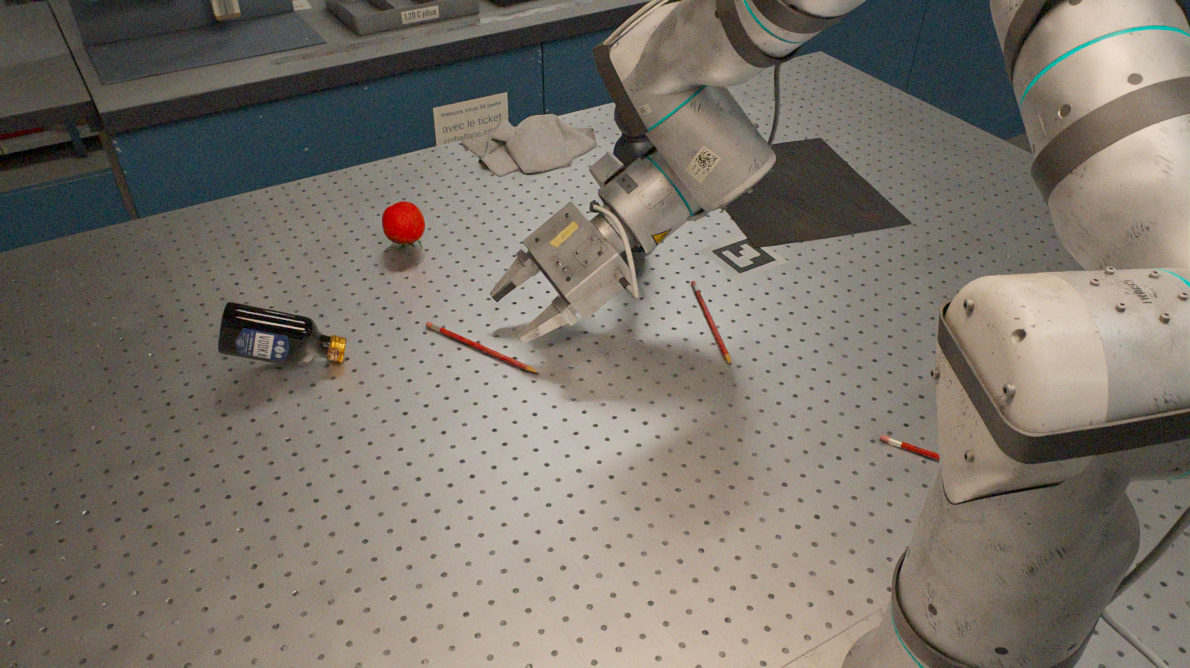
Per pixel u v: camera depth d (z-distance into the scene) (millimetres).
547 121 1529
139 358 1096
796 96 1704
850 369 1092
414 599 834
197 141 1631
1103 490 487
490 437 997
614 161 1096
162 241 1296
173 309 1172
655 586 847
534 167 1464
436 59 1769
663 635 807
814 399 1050
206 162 1660
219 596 835
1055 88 572
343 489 936
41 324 1145
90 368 1081
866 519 912
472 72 1847
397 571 858
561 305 1065
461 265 1257
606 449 984
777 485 946
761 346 1125
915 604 630
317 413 1024
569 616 821
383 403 1038
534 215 1362
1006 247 1305
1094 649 801
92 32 1707
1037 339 456
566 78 1977
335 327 1146
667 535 894
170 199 1663
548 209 1376
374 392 1052
